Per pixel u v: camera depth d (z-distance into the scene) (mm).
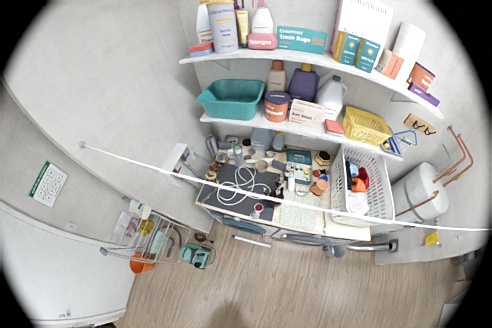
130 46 339
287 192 926
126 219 1040
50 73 121
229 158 1131
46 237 409
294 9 364
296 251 1467
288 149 1107
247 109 655
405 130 583
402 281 879
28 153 294
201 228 1435
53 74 132
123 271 1194
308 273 1307
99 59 255
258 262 1454
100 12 150
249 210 889
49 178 477
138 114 508
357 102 635
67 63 158
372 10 174
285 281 1298
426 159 616
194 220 1247
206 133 1161
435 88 256
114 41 268
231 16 332
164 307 1175
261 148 1116
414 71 265
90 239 823
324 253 1398
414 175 643
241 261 1478
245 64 687
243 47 483
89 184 840
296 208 860
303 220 813
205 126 1117
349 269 1226
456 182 334
